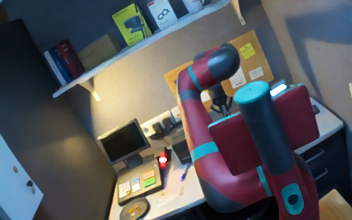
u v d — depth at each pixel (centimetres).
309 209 69.6
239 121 65.8
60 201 113.4
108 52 144.2
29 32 154.2
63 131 145.6
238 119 65.7
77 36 158.0
